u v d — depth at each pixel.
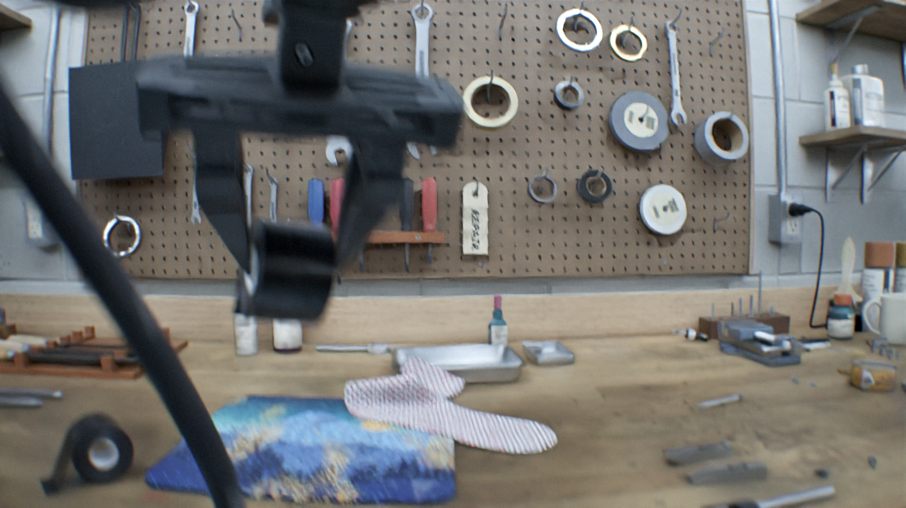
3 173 0.969
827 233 1.138
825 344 0.797
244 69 0.235
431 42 1.013
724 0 1.062
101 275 0.076
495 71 1.026
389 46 1.006
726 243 1.086
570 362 0.882
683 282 1.109
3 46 0.953
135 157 0.912
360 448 0.542
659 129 1.035
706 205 1.077
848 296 0.956
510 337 1.060
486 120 0.980
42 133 0.954
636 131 1.030
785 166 1.095
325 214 1.011
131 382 0.727
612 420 0.627
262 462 0.496
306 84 0.230
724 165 1.077
